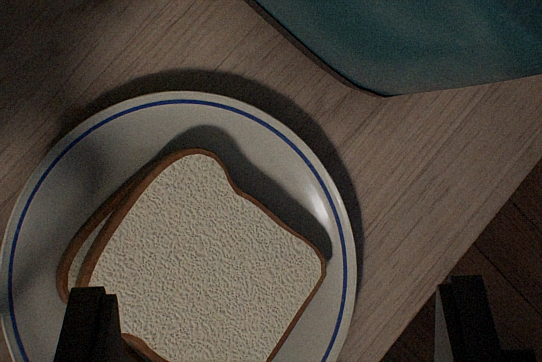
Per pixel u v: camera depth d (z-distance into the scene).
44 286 0.635
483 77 0.594
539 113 0.759
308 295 0.666
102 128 0.639
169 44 0.671
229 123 0.668
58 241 0.639
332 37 0.645
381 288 0.718
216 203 0.646
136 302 0.630
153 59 0.668
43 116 0.645
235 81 0.685
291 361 0.684
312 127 0.703
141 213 0.631
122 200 0.637
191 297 0.641
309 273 0.666
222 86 0.682
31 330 0.628
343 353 0.709
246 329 0.652
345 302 0.689
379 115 0.719
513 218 1.773
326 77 0.706
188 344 0.640
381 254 0.719
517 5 0.534
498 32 0.541
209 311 0.644
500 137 0.749
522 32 0.537
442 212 0.734
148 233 0.632
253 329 0.653
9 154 0.639
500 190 0.749
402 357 1.705
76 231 0.643
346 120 0.711
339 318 0.688
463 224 0.739
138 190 0.631
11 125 0.639
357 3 0.592
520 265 1.777
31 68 0.643
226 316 0.648
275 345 0.658
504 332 1.766
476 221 0.742
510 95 0.752
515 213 1.774
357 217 0.713
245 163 0.677
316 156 0.681
